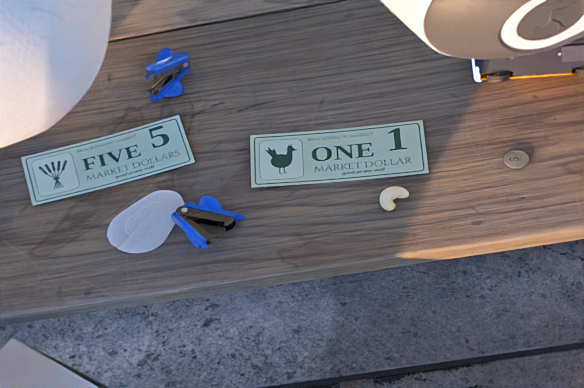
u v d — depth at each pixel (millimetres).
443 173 967
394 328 1843
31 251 998
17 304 972
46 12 349
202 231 955
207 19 1099
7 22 341
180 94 1059
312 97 1031
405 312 1854
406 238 941
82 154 1041
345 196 972
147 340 1907
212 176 1006
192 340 1893
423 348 1817
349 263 941
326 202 972
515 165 957
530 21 451
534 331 1800
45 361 967
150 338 1908
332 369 1825
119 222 996
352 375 1819
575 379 1748
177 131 1033
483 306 1836
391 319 1852
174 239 979
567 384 1746
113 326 1932
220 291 971
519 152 963
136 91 1069
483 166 964
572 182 942
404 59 1036
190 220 967
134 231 986
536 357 1777
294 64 1054
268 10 1092
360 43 1053
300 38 1069
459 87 1010
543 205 935
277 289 1915
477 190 953
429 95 1011
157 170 1017
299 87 1039
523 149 966
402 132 992
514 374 1769
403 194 954
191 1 1114
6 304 974
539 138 969
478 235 932
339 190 976
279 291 1912
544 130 972
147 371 1878
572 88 989
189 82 1064
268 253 956
